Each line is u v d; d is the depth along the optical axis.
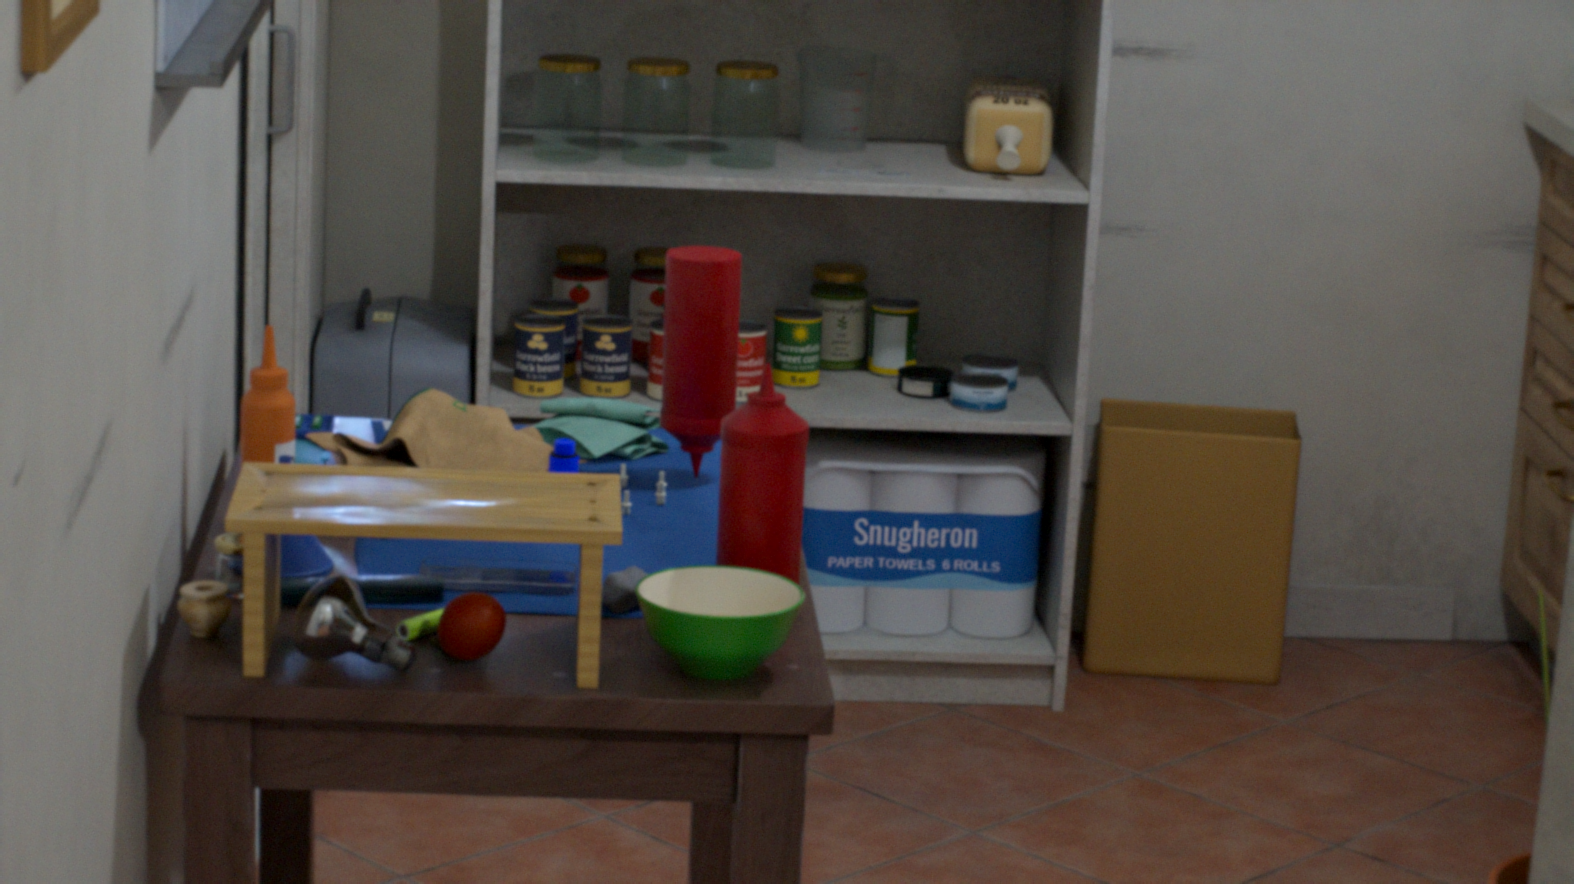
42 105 2.381
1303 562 5.748
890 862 4.736
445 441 3.670
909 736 5.222
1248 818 4.958
